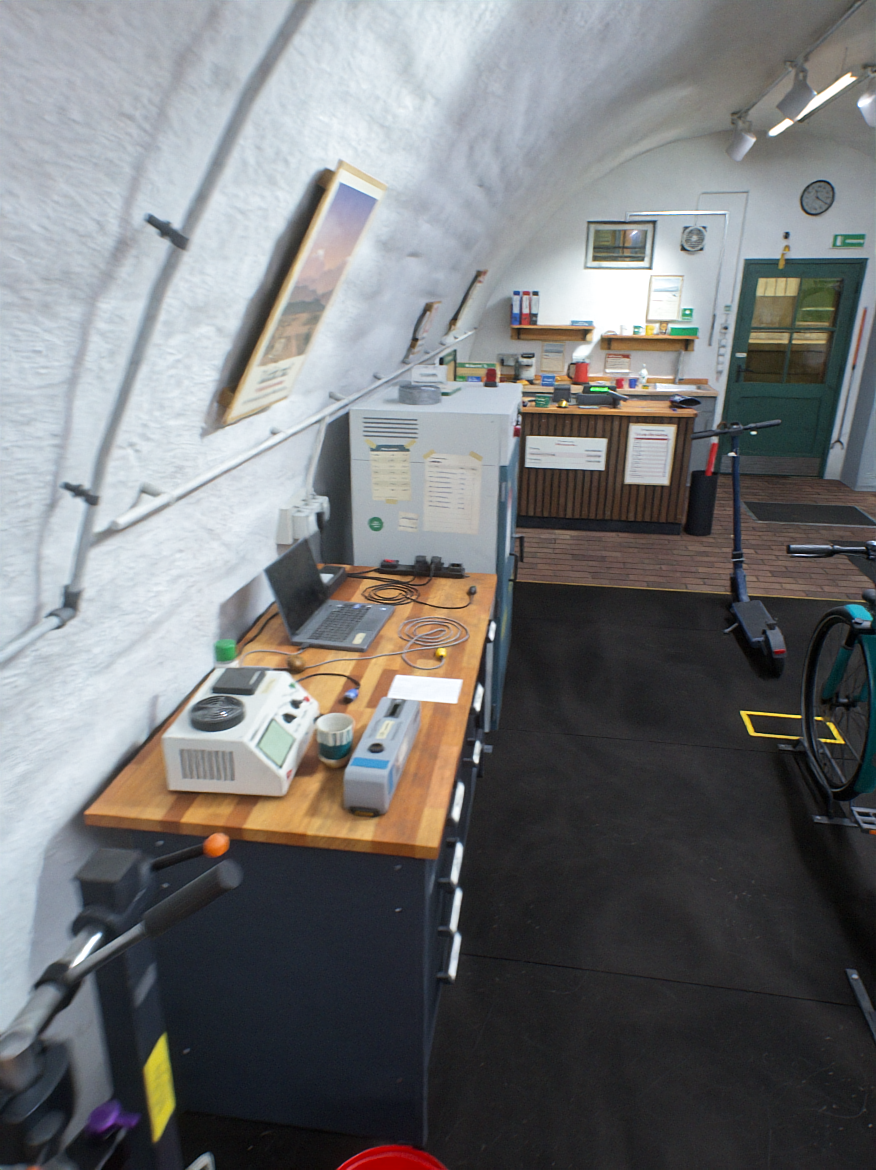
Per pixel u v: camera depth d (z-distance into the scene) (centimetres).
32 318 98.4
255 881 158.9
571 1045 203.6
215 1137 181.7
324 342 239.0
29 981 156.1
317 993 167.4
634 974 224.4
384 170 193.9
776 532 627.7
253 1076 178.8
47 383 107.6
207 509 196.8
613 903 249.4
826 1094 193.6
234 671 179.1
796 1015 213.5
